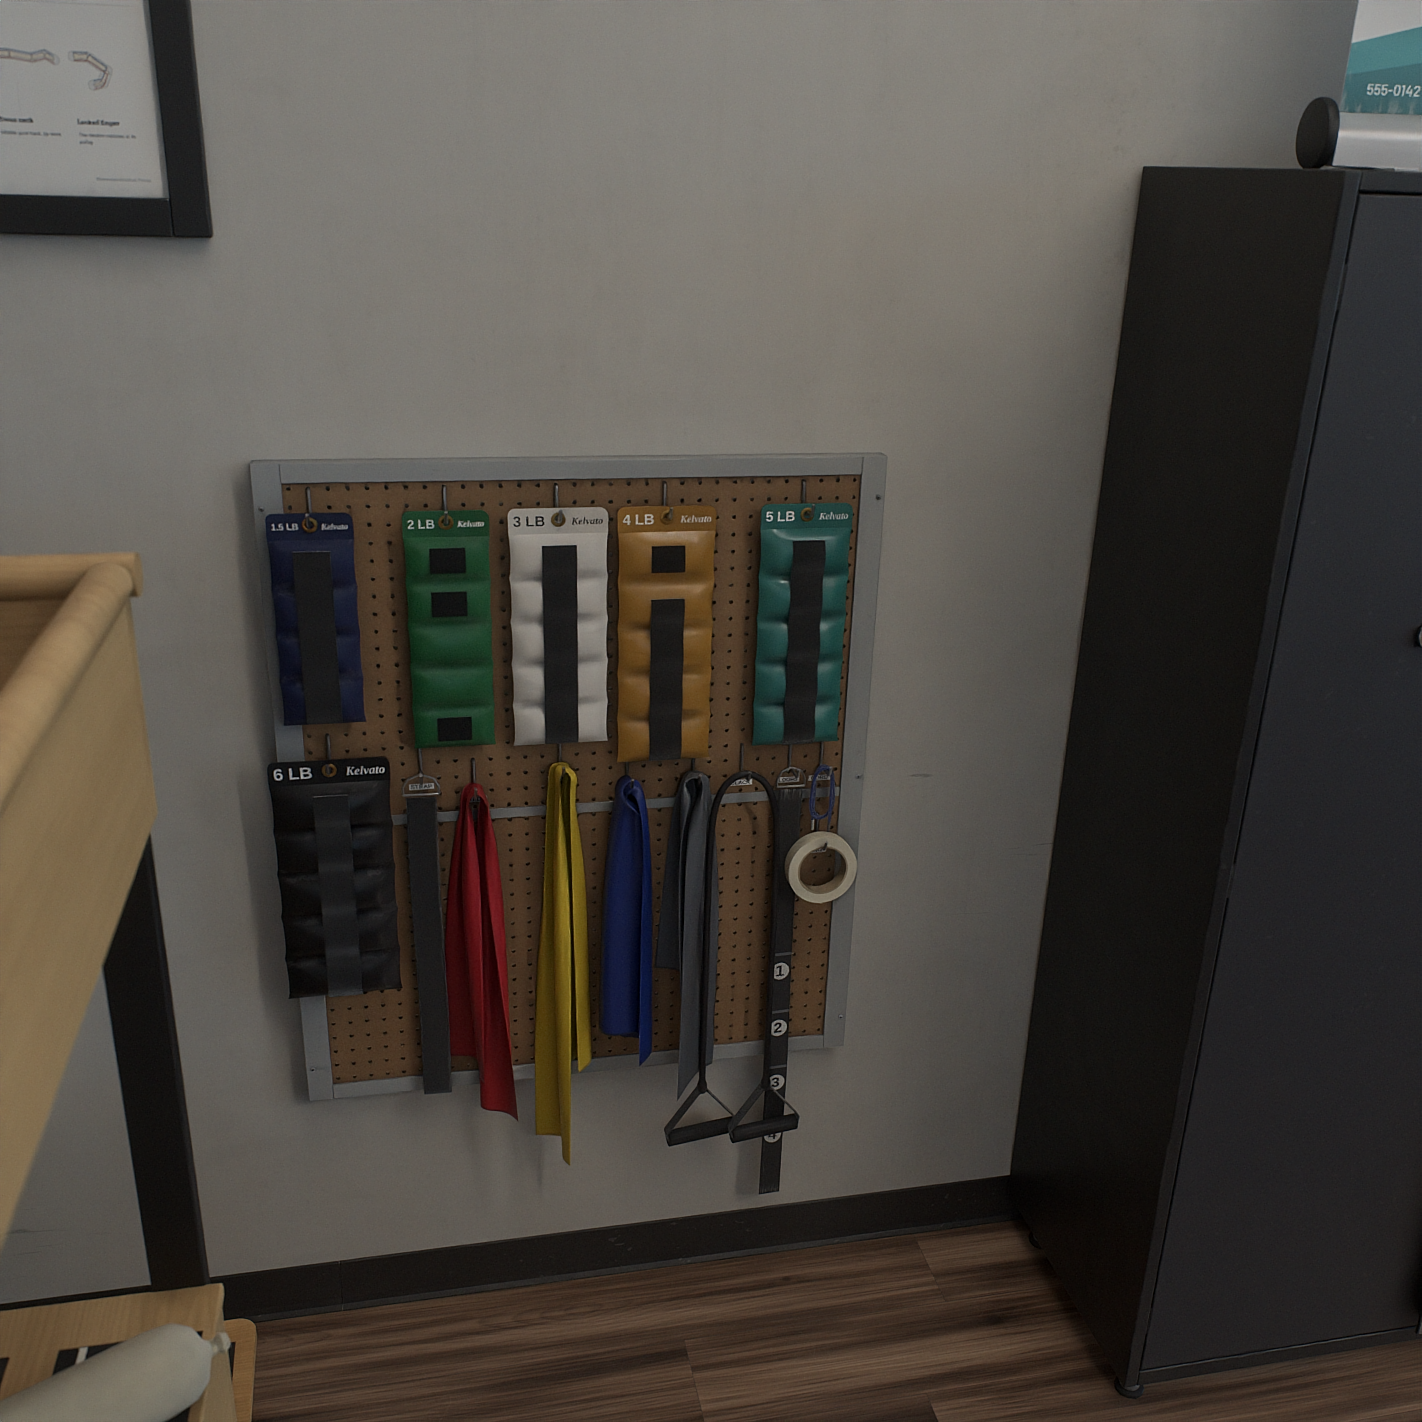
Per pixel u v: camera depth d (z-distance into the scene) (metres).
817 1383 2.274
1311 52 1.959
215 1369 1.573
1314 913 1.922
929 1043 2.458
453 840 2.092
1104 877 2.173
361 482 1.872
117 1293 2.285
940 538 2.109
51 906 0.994
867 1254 2.548
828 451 2.022
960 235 1.948
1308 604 1.736
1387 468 1.689
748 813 2.182
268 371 1.820
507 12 1.727
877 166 1.890
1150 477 1.978
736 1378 2.278
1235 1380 2.305
